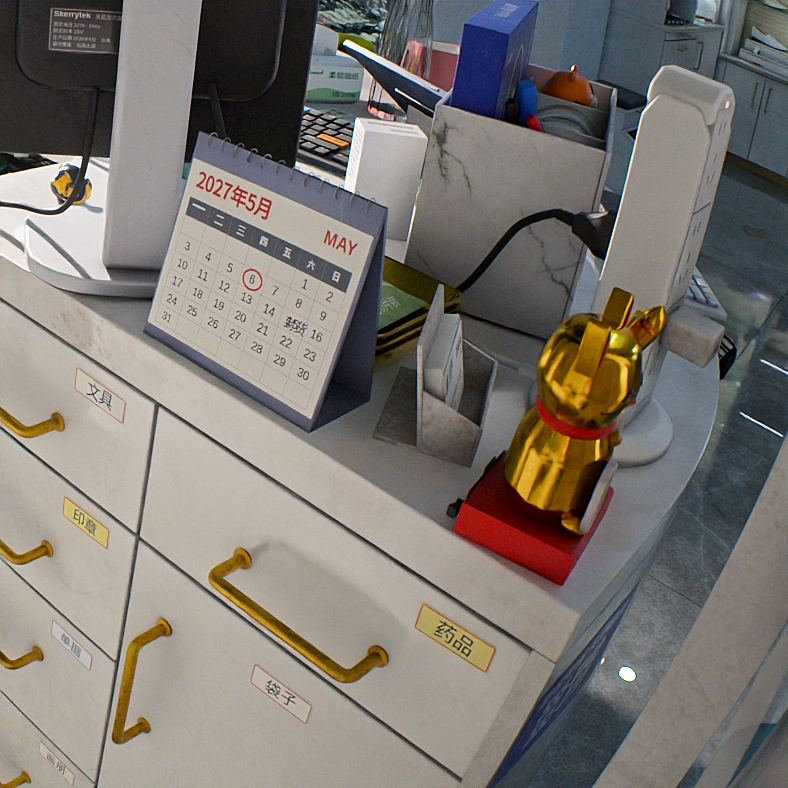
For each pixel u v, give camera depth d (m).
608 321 0.511
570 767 1.391
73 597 0.914
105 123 0.827
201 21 0.770
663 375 0.741
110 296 0.810
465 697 0.575
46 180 1.032
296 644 0.637
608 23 4.191
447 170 0.779
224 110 0.822
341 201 0.624
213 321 0.708
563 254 0.747
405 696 0.616
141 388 0.762
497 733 0.555
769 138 4.521
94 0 0.762
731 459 2.201
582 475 0.509
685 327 0.589
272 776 0.745
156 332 0.750
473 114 0.750
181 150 0.769
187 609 0.784
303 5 0.780
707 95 0.532
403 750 0.626
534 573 0.527
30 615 0.986
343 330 0.628
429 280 0.776
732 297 3.130
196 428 0.731
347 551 0.634
